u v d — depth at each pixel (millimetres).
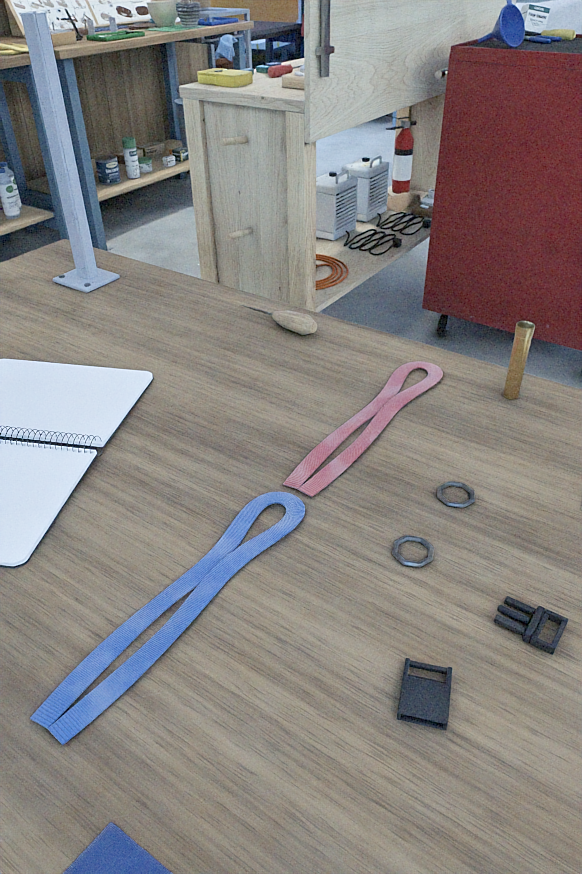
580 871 387
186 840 403
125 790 427
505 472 674
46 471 671
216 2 5563
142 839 404
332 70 1740
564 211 2038
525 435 723
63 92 2904
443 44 2183
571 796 420
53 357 875
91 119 3741
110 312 978
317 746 449
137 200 3994
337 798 421
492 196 2140
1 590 561
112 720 466
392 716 465
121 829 409
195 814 415
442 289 2407
